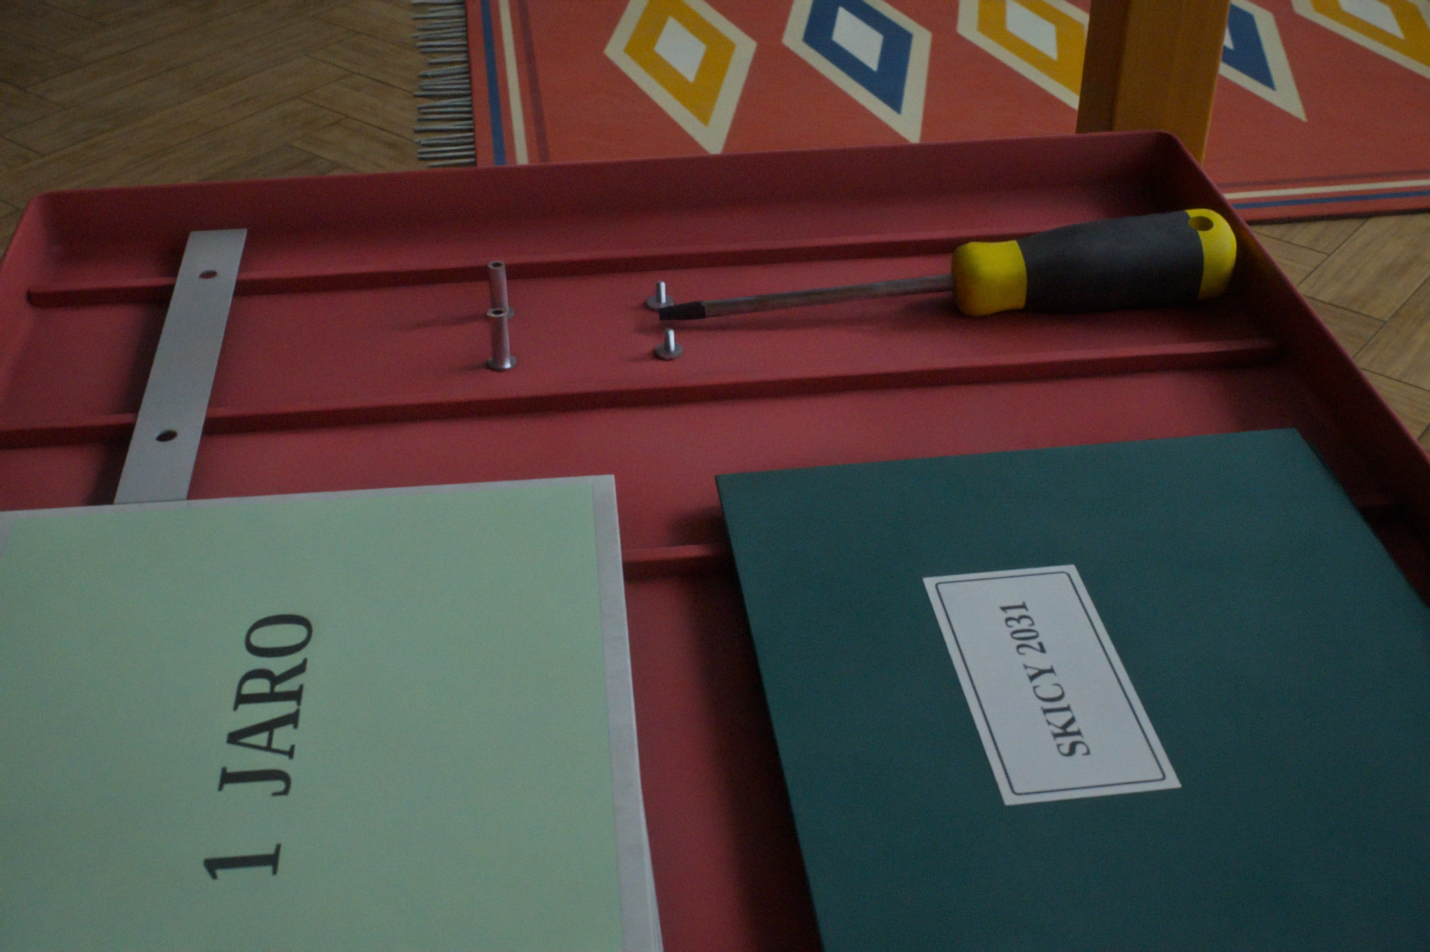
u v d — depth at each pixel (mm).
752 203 718
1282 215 1148
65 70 1376
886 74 1344
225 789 424
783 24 1431
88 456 578
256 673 459
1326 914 401
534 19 1444
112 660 463
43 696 452
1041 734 450
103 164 1236
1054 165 723
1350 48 1382
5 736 440
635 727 442
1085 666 471
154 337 641
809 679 468
